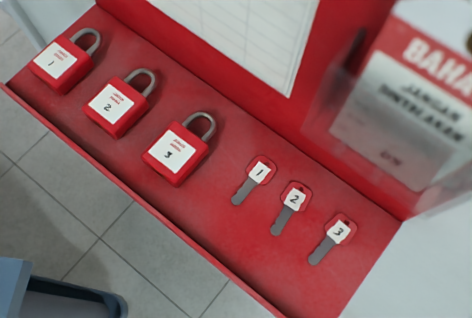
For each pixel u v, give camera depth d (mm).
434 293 439
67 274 1236
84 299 1077
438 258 363
